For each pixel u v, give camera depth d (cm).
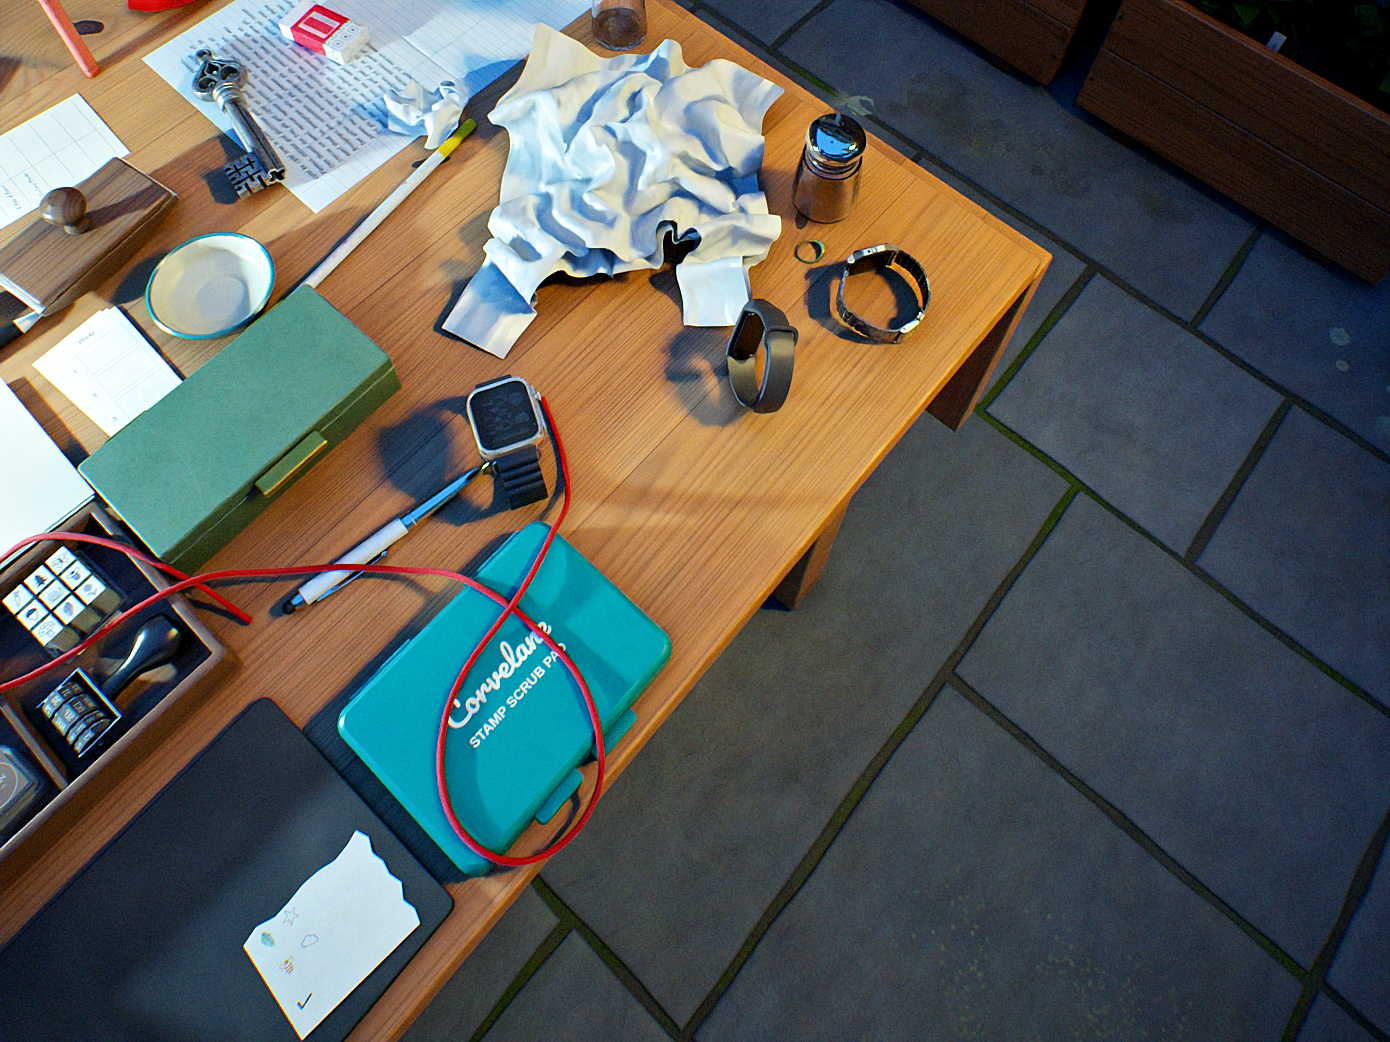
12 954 54.3
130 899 55.7
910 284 78.1
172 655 60.7
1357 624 139.4
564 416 71.6
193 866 56.6
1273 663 136.4
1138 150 180.2
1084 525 145.1
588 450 70.4
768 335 68.4
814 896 120.9
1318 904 122.4
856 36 191.6
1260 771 129.6
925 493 146.7
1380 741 131.9
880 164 83.9
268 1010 53.5
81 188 76.7
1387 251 158.3
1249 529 145.7
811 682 133.1
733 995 115.8
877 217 81.2
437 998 114.7
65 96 84.4
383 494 68.3
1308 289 166.6
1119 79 171.4
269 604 64.5
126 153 81.6
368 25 89.6
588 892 120.3
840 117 75.7
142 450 64.9
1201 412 154.8
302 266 77.0
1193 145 169.8
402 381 72.5
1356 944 120.5
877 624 137.1
